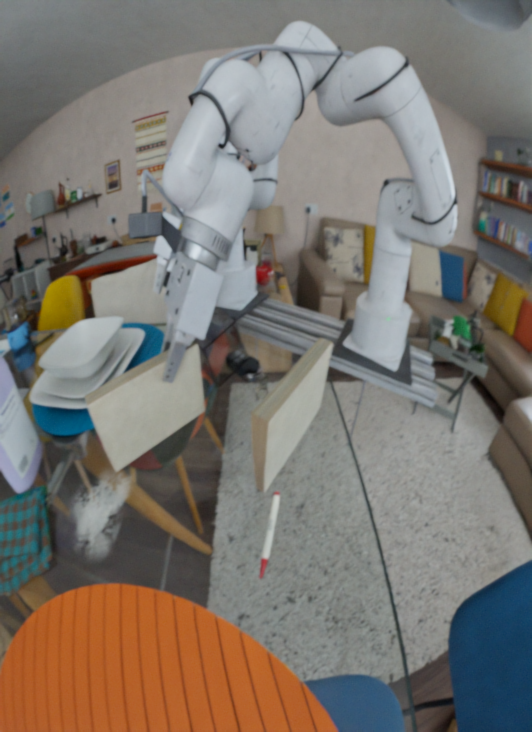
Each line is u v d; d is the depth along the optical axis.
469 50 0.608
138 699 0.092
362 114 0.225
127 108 1.712
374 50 0.152
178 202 0.237
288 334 0.530
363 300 0.471
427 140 0.188
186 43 1.341
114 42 0.965
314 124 1.918
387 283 0.398
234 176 0.245
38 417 0.334
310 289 1.929
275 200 2.279
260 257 2.241
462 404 1.469
